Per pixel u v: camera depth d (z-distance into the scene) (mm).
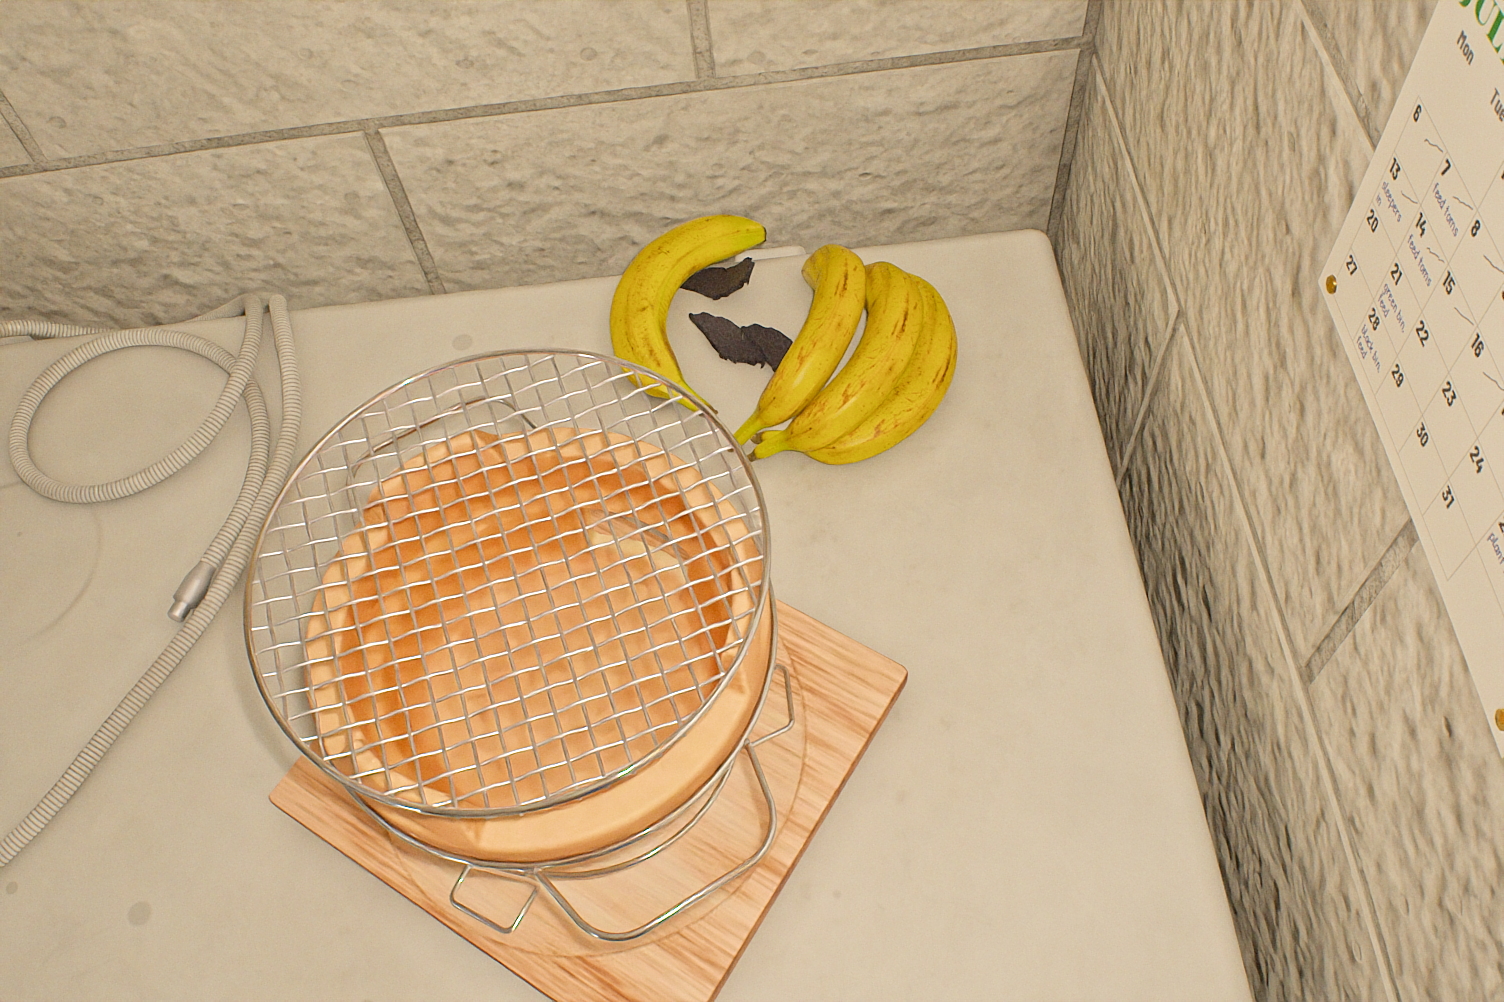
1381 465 507
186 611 729
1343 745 570
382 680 579
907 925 619
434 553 513
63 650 733
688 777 503
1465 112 414
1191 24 661
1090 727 661
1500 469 418
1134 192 789
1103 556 711
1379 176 478
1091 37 847
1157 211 750
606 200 936
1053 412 762
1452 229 431
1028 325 796
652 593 629
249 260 962
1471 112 410
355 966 629
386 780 492
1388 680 520
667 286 805
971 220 982
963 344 793
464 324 833
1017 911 618
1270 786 665
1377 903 548
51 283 966
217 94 831
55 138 849
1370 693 537
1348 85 505
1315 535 578
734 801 635
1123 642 684
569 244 972
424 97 846
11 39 779
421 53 816
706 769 508
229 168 885
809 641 674
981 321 800
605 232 964
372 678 575
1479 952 462
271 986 627
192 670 720
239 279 978
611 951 603
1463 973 475
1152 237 767
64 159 869
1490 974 455
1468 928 469
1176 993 593
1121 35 781
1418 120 445
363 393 811
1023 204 971
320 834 642
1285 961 665
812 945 617
